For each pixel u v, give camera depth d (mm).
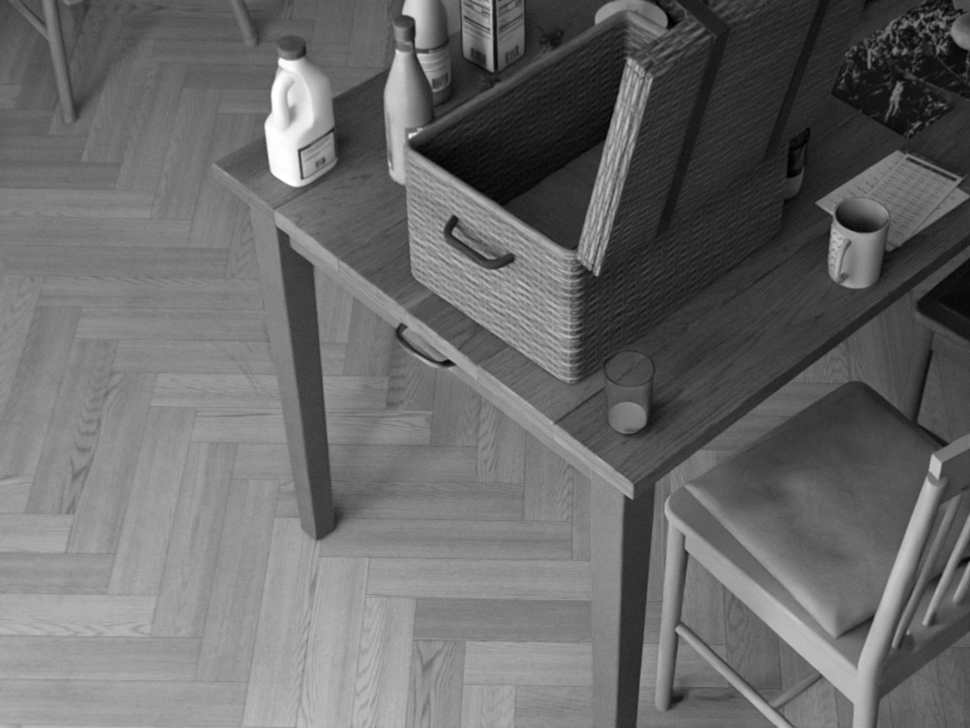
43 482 3487
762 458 2877
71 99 4186
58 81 4161
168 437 3572
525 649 3258
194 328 3776
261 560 3375
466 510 3469
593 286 2495
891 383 3725
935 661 3265
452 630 3281
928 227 2836
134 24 4473
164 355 3721
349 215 2817
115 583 3331
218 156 4147
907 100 3045
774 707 2927
